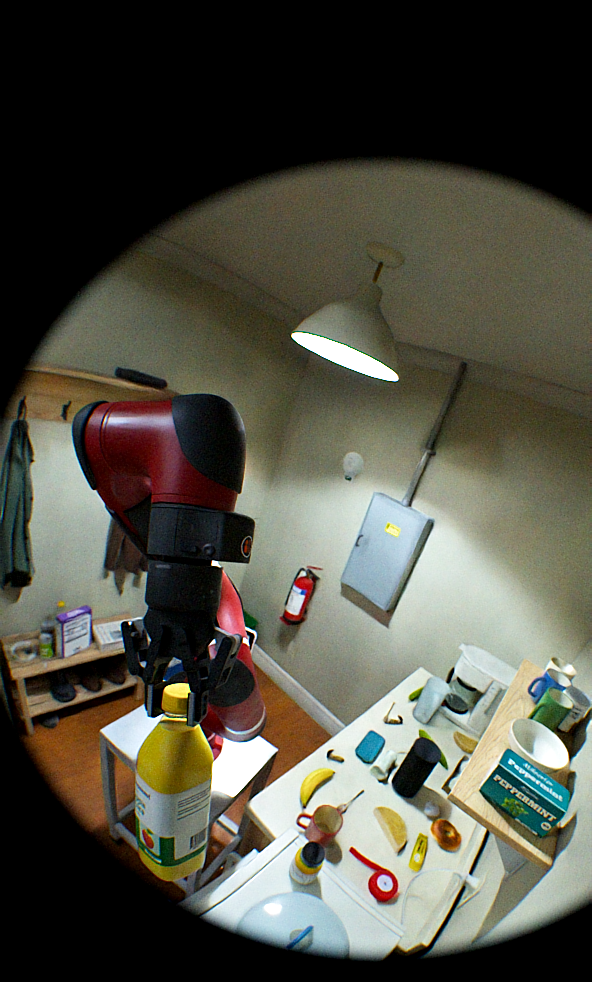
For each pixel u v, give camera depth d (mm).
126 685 1888
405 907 806
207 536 333
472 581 1789
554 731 876
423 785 1215
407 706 1586
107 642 1702
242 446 370
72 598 1728
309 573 2236
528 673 1127
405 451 1921
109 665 1882
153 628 344
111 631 1776
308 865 612
